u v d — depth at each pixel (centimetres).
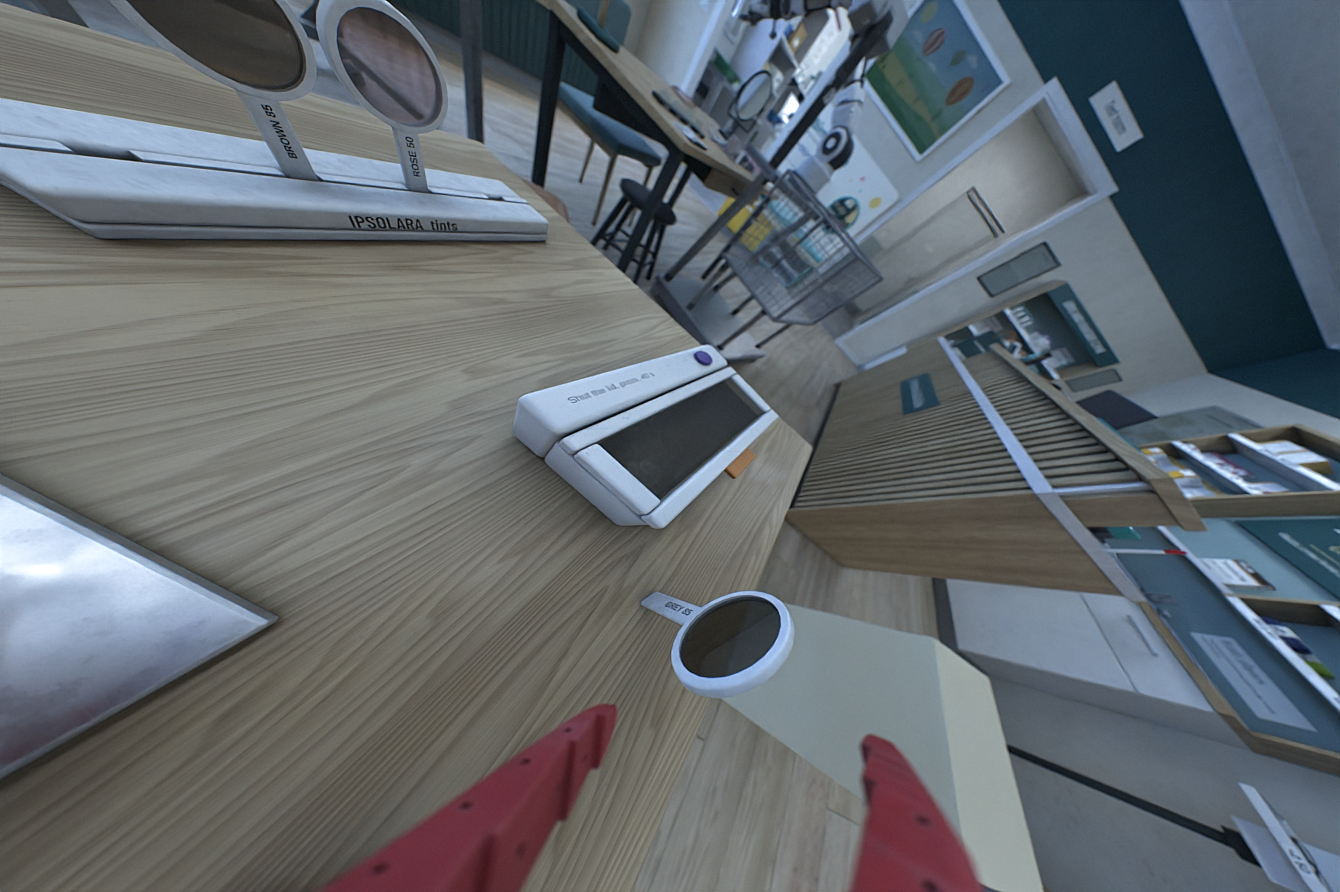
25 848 6.9
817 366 277.6
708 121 140.5
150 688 8.2
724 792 73.0
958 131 211.3
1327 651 115.8
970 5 176.9
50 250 11.2
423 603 12.5
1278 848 80.9
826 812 85.2
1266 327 213.7
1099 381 277.4
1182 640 137.8
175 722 8.6
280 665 9.9
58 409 9.8
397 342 16.7
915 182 238.1
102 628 8.2
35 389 9.7
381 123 23.6
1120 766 121.2
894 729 55.3
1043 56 178.3
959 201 365.5
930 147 220.9
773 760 83.5
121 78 15.1
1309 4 127.0
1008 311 253.3
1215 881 95.3
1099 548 74.3
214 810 8.3
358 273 17.2
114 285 11.7
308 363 14.0
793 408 202.6
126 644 8.3
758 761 81.1
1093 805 117.5
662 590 18.8
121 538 9.2
